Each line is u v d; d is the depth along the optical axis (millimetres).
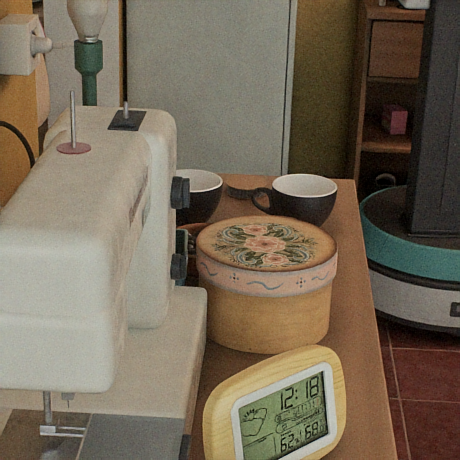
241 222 1273
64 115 1047
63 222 784
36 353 790
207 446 913
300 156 3753
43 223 781
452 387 2584
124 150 947
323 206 1490
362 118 3258
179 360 1023
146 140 997
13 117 1710
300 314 1180
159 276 1053
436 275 2715
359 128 3272
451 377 2629
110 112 1056
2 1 1607
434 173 2732
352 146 3453
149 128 1010
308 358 969
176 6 2783
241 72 2846
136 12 2796
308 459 985
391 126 3431
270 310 1167
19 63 1595
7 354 791
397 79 3205
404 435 2383
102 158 923
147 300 1059
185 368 1009
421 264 2733
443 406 2502
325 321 1223
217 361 1172
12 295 777
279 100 2871
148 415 934
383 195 3081
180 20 2798
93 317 780
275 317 1171
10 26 1572
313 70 3624
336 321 1270
